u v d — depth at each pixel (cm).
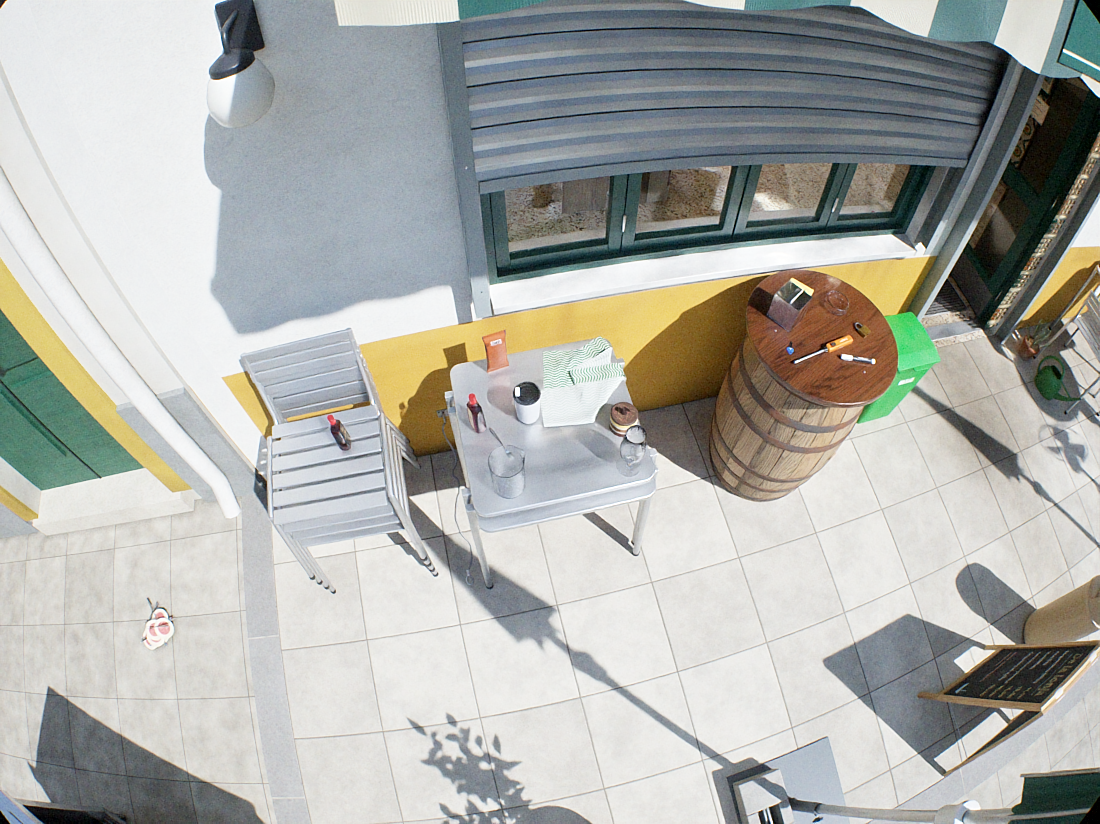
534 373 206.7
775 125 153.8
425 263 182.7
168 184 130.6
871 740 203.0
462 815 196.1
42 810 123.0
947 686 200.6
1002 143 169.1
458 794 200.7
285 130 130.6
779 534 256.3
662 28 125.3
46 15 74.0
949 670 214.9
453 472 274.1
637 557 253.1
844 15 123.6
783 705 216.0
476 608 242.3
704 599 242.4
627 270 208.6
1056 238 240.1
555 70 130.6
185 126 118.7
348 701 219.9
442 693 223.2
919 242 221.6
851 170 192.1
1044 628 199.6
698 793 198.7
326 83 123.2
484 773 205.7
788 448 213.9
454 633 236.6
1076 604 179.2
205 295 167.2
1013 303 292.4
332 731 212.6
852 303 204.8
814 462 222.0
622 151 154.5
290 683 222.5
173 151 123.1
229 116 101.7
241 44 105.2
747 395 215.0
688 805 196.2
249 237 155.0
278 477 194.4
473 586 247.3
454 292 196.5
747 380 212.5
